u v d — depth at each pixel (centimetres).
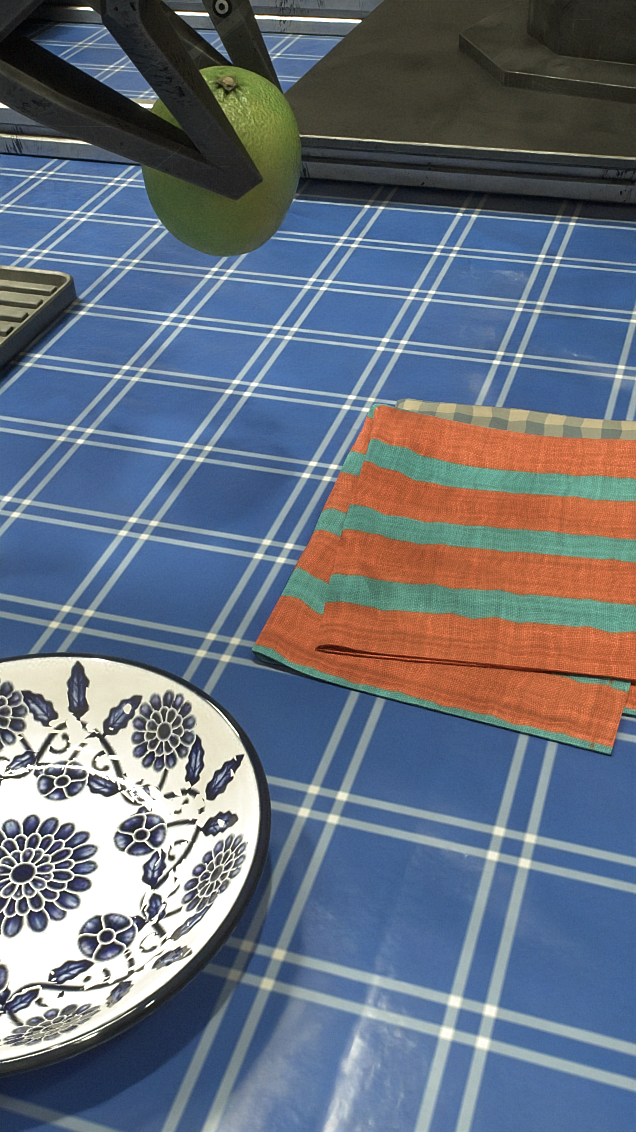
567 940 29.3
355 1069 26.9
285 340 54.3
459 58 74.9
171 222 36.1
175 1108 26.4
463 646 36.9
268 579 40.8
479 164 66.6
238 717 35.7
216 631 38.8
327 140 64.8
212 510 44.1
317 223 64.7
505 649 36.7
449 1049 27.2
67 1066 27.3
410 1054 27.1
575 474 43.3
